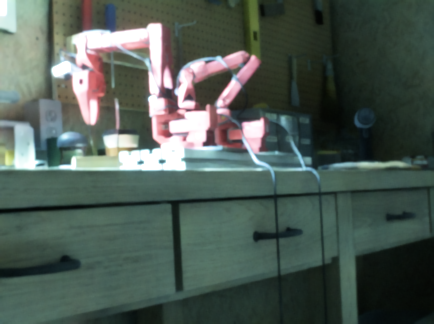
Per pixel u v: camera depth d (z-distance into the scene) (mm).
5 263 892
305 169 1497
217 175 1198
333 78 3238
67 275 978
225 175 1218
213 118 1466
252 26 2572
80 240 1003
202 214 1248
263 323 2609
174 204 1200
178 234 1196
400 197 2060
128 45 1536
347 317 1709
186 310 2235
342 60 3230
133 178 1023
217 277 1274
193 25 2318
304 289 2885
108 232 1051
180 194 1112
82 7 1857
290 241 1502
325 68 3117
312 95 2994
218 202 1291
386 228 1955
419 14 3047
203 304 2311
